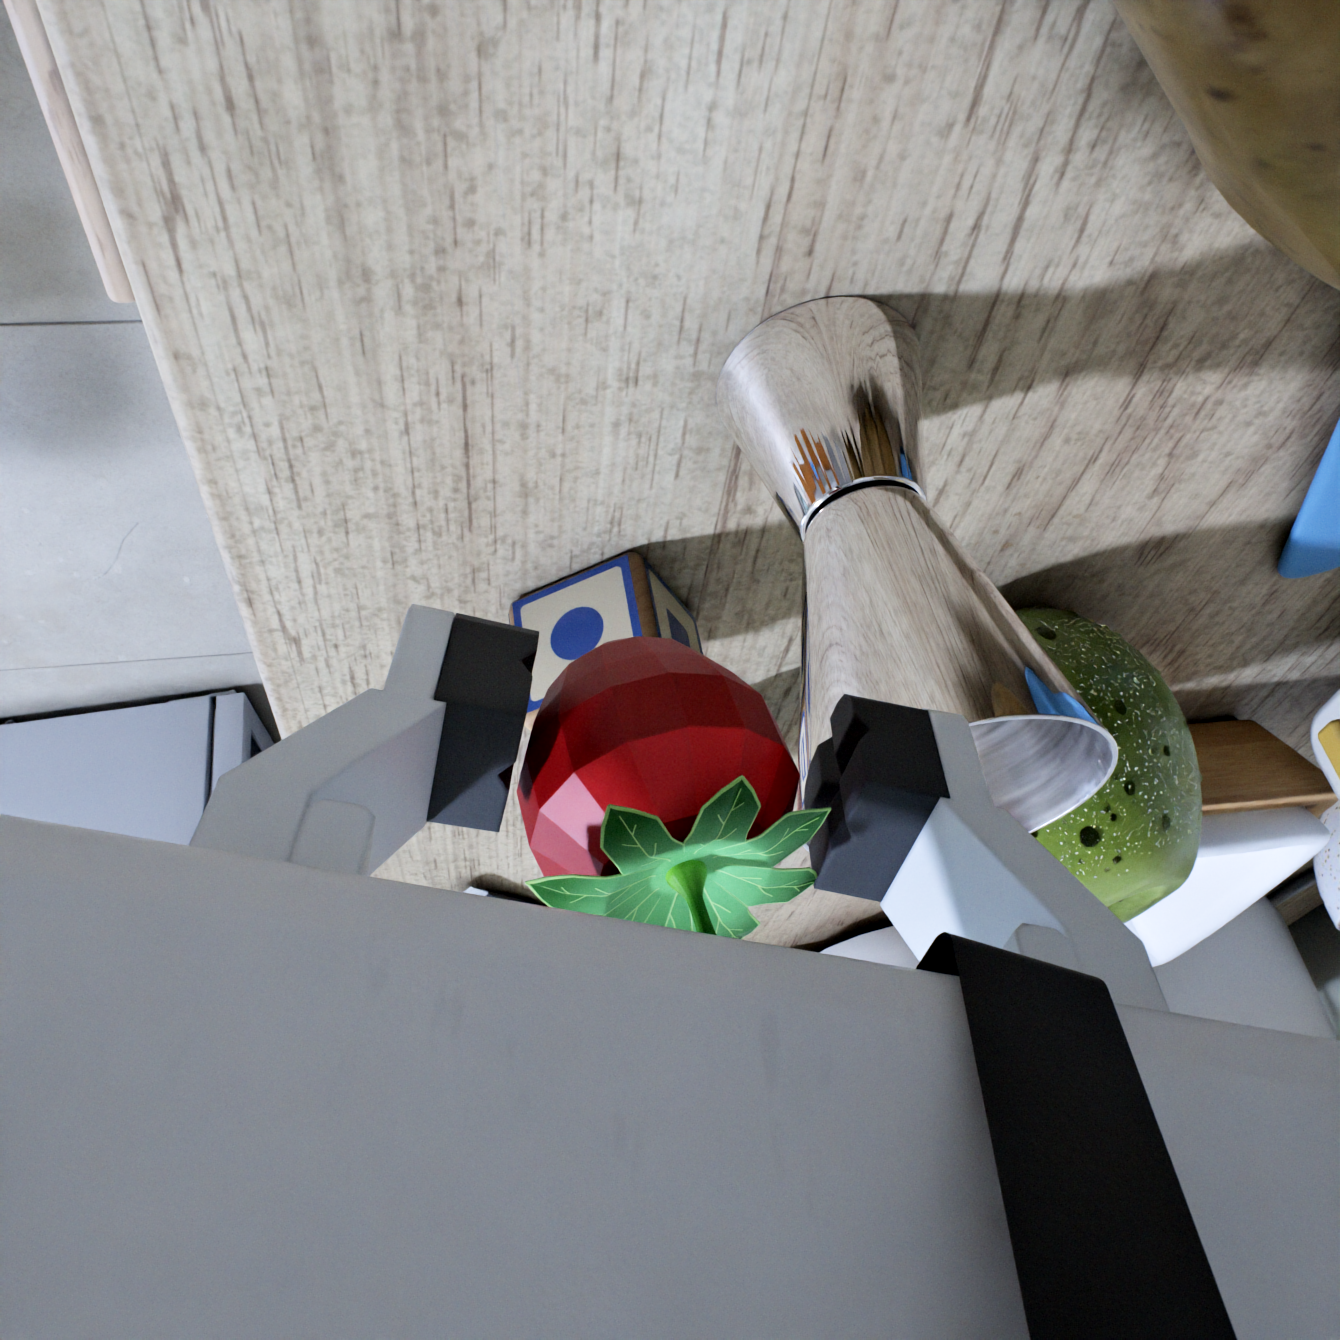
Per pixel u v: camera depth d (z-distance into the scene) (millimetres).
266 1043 75
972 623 169
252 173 170
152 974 76
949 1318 72
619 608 249
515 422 220
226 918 81
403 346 201
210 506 226
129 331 1195
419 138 170
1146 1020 95
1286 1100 91
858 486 196
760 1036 84
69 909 78
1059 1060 86
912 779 125
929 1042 87
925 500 197
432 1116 74
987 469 254
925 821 127
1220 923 402
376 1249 67
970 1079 86
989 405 237
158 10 149
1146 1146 80
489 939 85
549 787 125
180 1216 66
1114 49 175
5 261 1107
